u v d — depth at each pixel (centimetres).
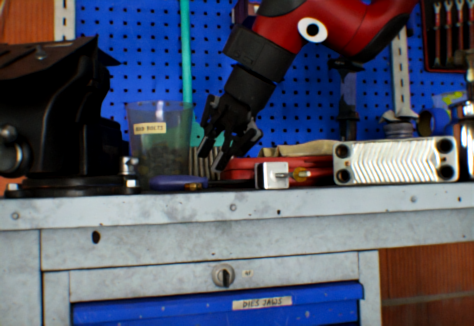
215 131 81.2
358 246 69.0
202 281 63.9
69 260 60.1
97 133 64.7
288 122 139.2
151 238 62.5
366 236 69.4
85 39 56.8
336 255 68.4
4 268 58.2
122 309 59.3
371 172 81.5
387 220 70.3
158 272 62.7
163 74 132.0
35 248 59.1
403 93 147.0
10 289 58.2
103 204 59.4
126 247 61.7
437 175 77.7
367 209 67.4
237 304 62.5
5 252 58.3
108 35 129.3
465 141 83.7
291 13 68.7
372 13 70.5
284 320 66.3
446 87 152.1
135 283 61.9
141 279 62.1
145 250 62.2
